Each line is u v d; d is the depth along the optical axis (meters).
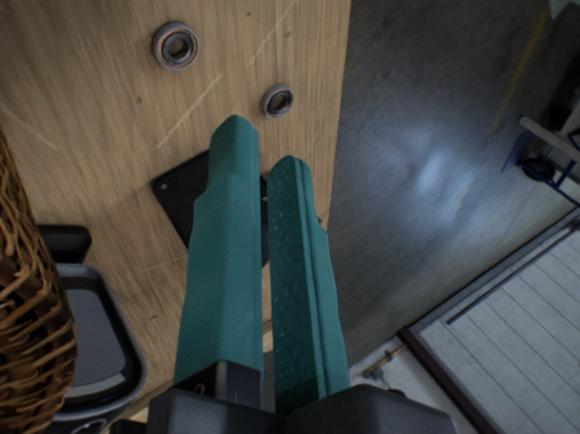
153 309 0.501
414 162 2.310
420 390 4.455
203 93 0.344
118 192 0.360
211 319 0.105
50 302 0.117
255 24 0.329
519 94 2.498
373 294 3.406
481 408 4.311
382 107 1.812
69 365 0.140
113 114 0.312
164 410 0.072
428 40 1.691
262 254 0.438
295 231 0.153
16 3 0.236
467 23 1.763
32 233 0.124
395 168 2.233
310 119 0.438
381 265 3.073
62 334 0.128
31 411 0.145
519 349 4.760
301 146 0.458
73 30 0.261
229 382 0.091
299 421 0.082
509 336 4.852
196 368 0.100
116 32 0.276
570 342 4.812
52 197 0.328
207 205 0.137
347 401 0.077
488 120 2.492
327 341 0.127
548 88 2.682
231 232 0.122
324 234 0.160
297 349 0.127
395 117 1.918
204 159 0.380
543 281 5.292
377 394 0.077
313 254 0.147
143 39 0.288
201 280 0.118
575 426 4.271
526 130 2.944
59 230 0.343
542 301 5.124
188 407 0.073
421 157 2.319
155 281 0.468
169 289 0.493
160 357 0.584
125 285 0.444
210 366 0.095
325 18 0.364
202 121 0.361
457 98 2.121
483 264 4.998
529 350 4.753
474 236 3.974
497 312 5.027
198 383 0.094
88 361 0.279
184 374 0.103
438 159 2.455
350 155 1.914
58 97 0.282
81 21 0.260
